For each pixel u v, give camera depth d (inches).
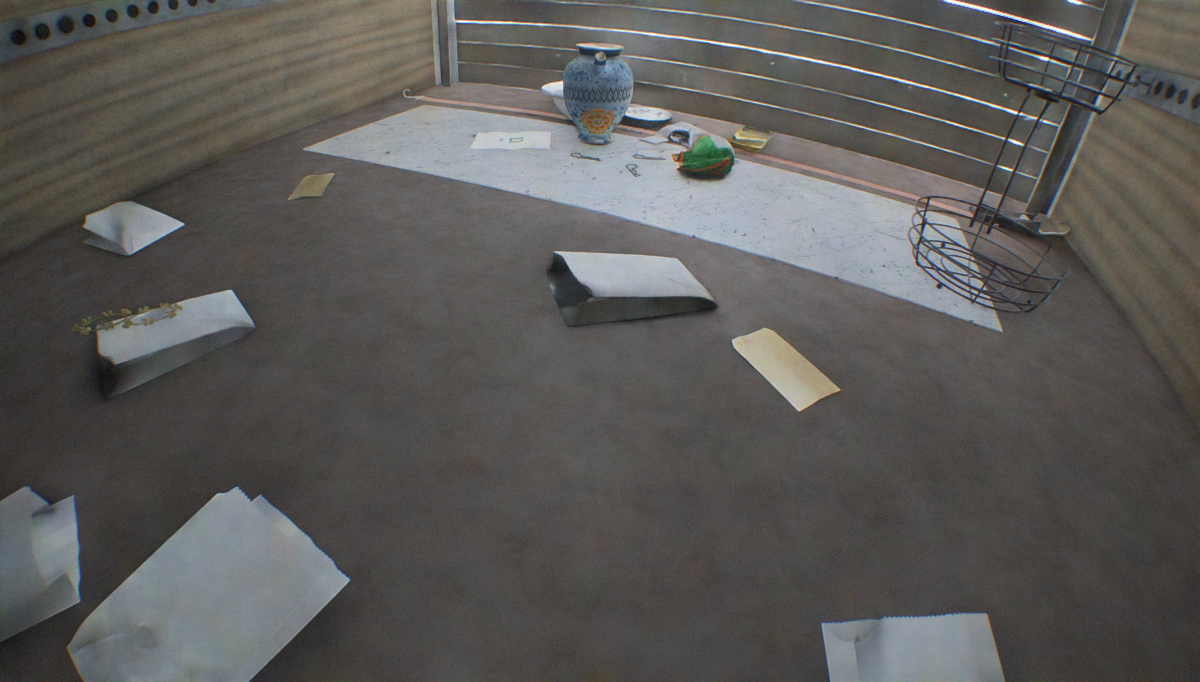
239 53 42.94
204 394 19.71
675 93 58.22
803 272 29.19
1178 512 14.03
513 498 16.62
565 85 43.82
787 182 41.43
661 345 23.34
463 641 12.63
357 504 16.07
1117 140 30.14
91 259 29.31
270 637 11.38
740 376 21.70
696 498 16.67
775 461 17.90
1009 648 11.31
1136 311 25.17
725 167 40.15
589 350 22.95
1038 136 39.98
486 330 23.94
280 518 15.30
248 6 41.69
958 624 10.80
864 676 10.30
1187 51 21.63
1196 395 18.26
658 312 25.31
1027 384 21.08
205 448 17.39
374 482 16.85
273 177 40.59
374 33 56.99
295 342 22.80
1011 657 11.08
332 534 15.07
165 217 33.31
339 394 20.22
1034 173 41.86
